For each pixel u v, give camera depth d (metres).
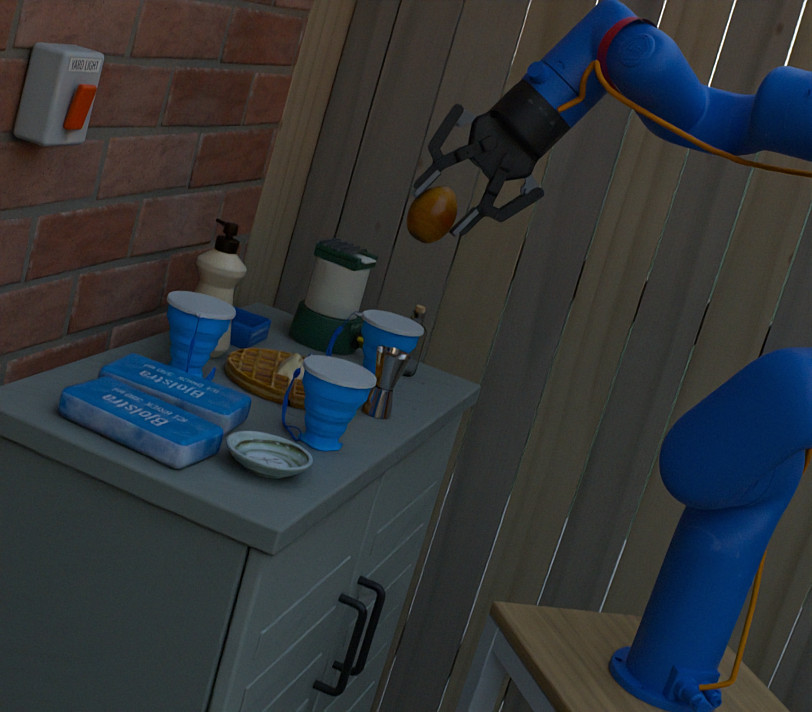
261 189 2.018
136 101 1.565
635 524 2.100
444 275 2.130
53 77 1.309
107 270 1.646
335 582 1.629
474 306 2.124
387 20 2.089
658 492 2.080
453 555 2.205
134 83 1.545
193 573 1.363
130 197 1.640
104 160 1.547
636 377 2.060
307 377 1.540
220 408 1.495
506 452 2.147
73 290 1.585
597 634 1.482
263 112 1.921
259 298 2.159
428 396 1.887
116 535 1.385
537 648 1.407
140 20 1.506
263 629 1.415
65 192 1.486
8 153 1.347
